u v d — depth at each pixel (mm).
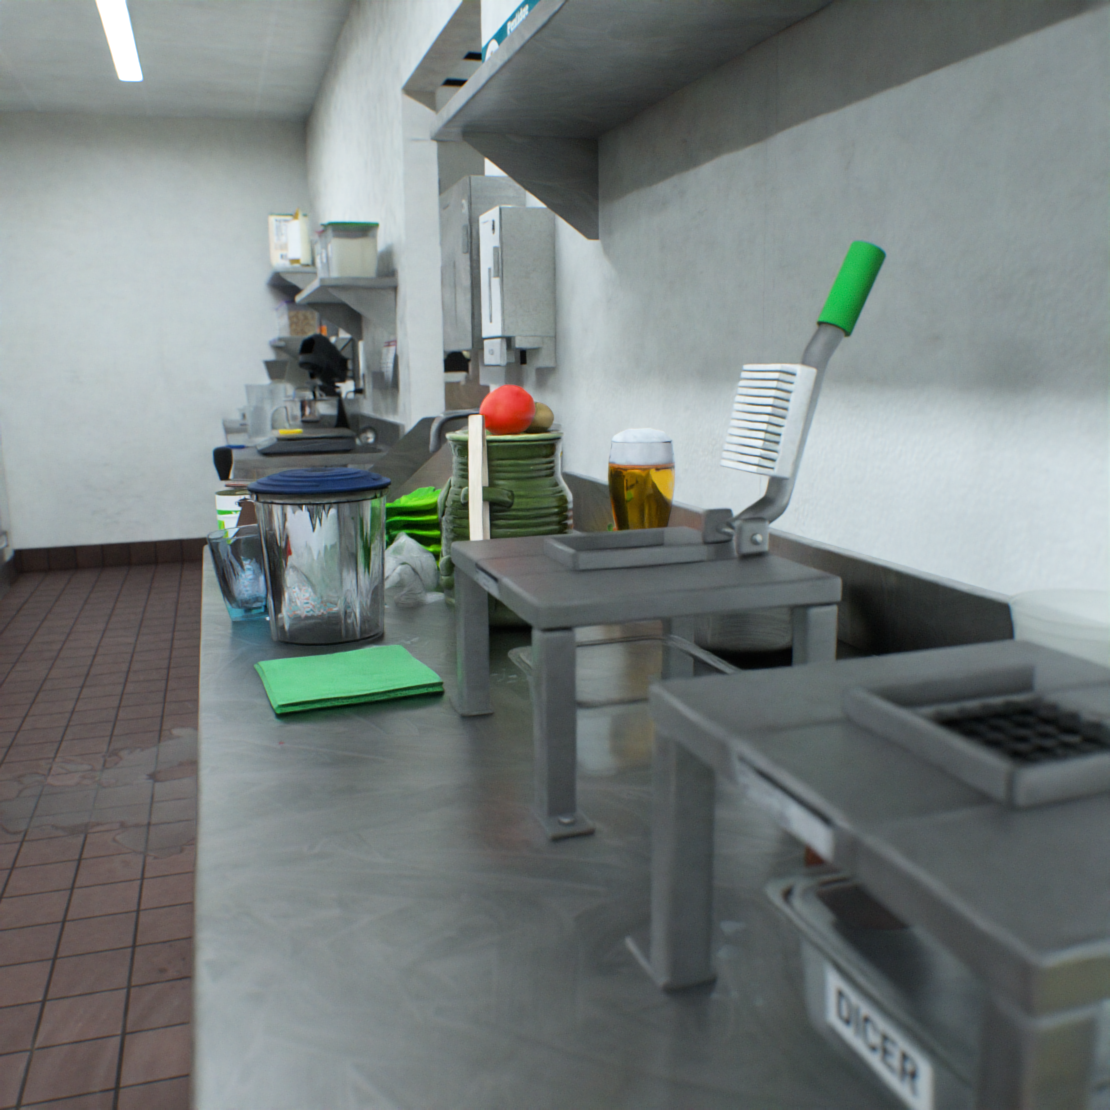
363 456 3769
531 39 1232
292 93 5756
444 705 962
